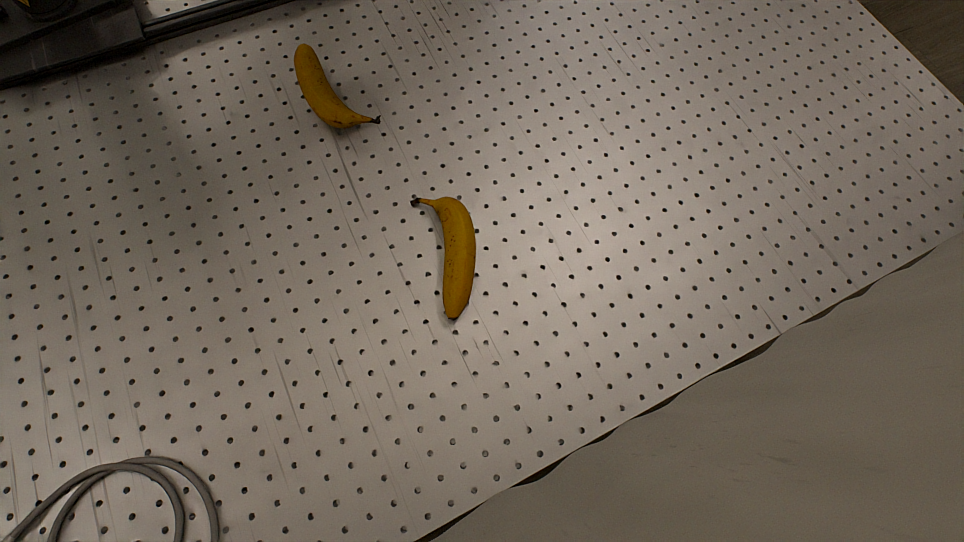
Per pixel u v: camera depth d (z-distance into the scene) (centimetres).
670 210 54.6
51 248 50.0
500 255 51.7
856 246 53.9
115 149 54.6
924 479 14.4
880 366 25.6
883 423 19.2
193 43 60.7
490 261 51.4
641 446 35.7
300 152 55.4
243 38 61.3
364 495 42.7
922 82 63.3
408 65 60.8
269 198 53.1
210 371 46.5
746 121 59.7
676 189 55.7
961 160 58.9
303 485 42.8
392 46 61.8
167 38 60.5
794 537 14.4
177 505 41.3
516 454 44.4
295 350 47.1
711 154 57.7
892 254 53.7
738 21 66.0
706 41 64.4
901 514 13.5
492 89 59.9
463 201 54.0
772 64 63.4
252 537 41.1
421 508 42.5
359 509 42.3
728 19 66.5
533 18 64.6
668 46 63.8
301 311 48.6
